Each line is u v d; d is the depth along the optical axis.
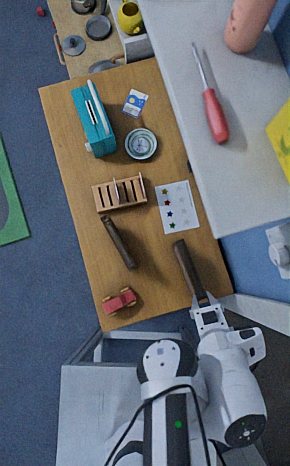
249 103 0.376
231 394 0.475
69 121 0.950
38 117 1.784
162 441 0.387
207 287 0.879
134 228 0.904
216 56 0.385
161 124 0.945
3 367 1.605
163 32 0.390
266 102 0.376
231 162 0.366
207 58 0.385
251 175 0.364
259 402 0.467
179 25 0.391
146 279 0.884
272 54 0.384
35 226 1.700
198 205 0.910
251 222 0.357
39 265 1.672
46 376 1.597
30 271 1.668
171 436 0.388
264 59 0.384
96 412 0.895
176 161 0.929
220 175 0.365
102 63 1.256
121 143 0.938
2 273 1.669
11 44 1.849
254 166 0.365
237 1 0.326
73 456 0.880
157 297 0.877
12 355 1.612
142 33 0.962
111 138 0.841
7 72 1.825
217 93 0.378
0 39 1.854
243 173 0.364
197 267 0.886
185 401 0.429
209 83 0.380
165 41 0.388
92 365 0.921
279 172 0.364
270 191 0.361
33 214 1.709
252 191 0.361
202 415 0.490
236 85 0.379
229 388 0.484
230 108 0.375
